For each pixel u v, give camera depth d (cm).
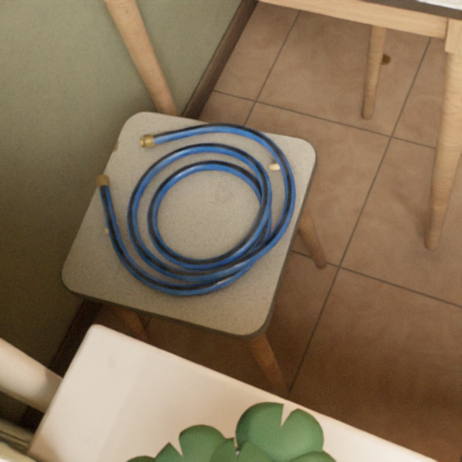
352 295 145.1
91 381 48.3
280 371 128.0
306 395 138.1
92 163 136.1
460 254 144.7
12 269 122.7
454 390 133.6
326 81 169.0
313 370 140.0
